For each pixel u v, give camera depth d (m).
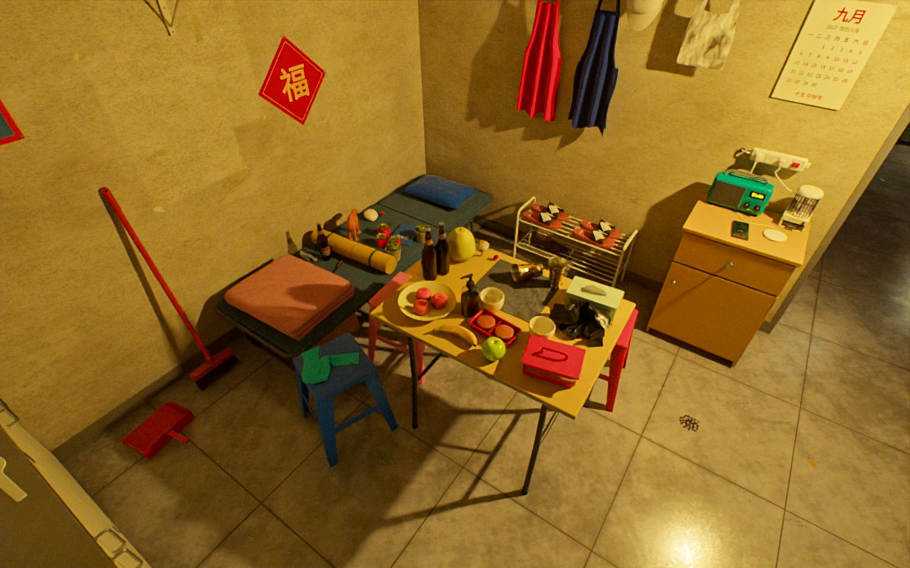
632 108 2.401
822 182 2.110
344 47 2.449
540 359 1.475
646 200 2.632
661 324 2.552
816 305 2.838
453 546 1.784
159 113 1.834
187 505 1.892
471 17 2.624
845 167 2.032
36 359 1.803
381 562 1.740
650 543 1.799
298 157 2.471
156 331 2.174
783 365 2.478
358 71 2.588
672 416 2.232
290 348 2.125
